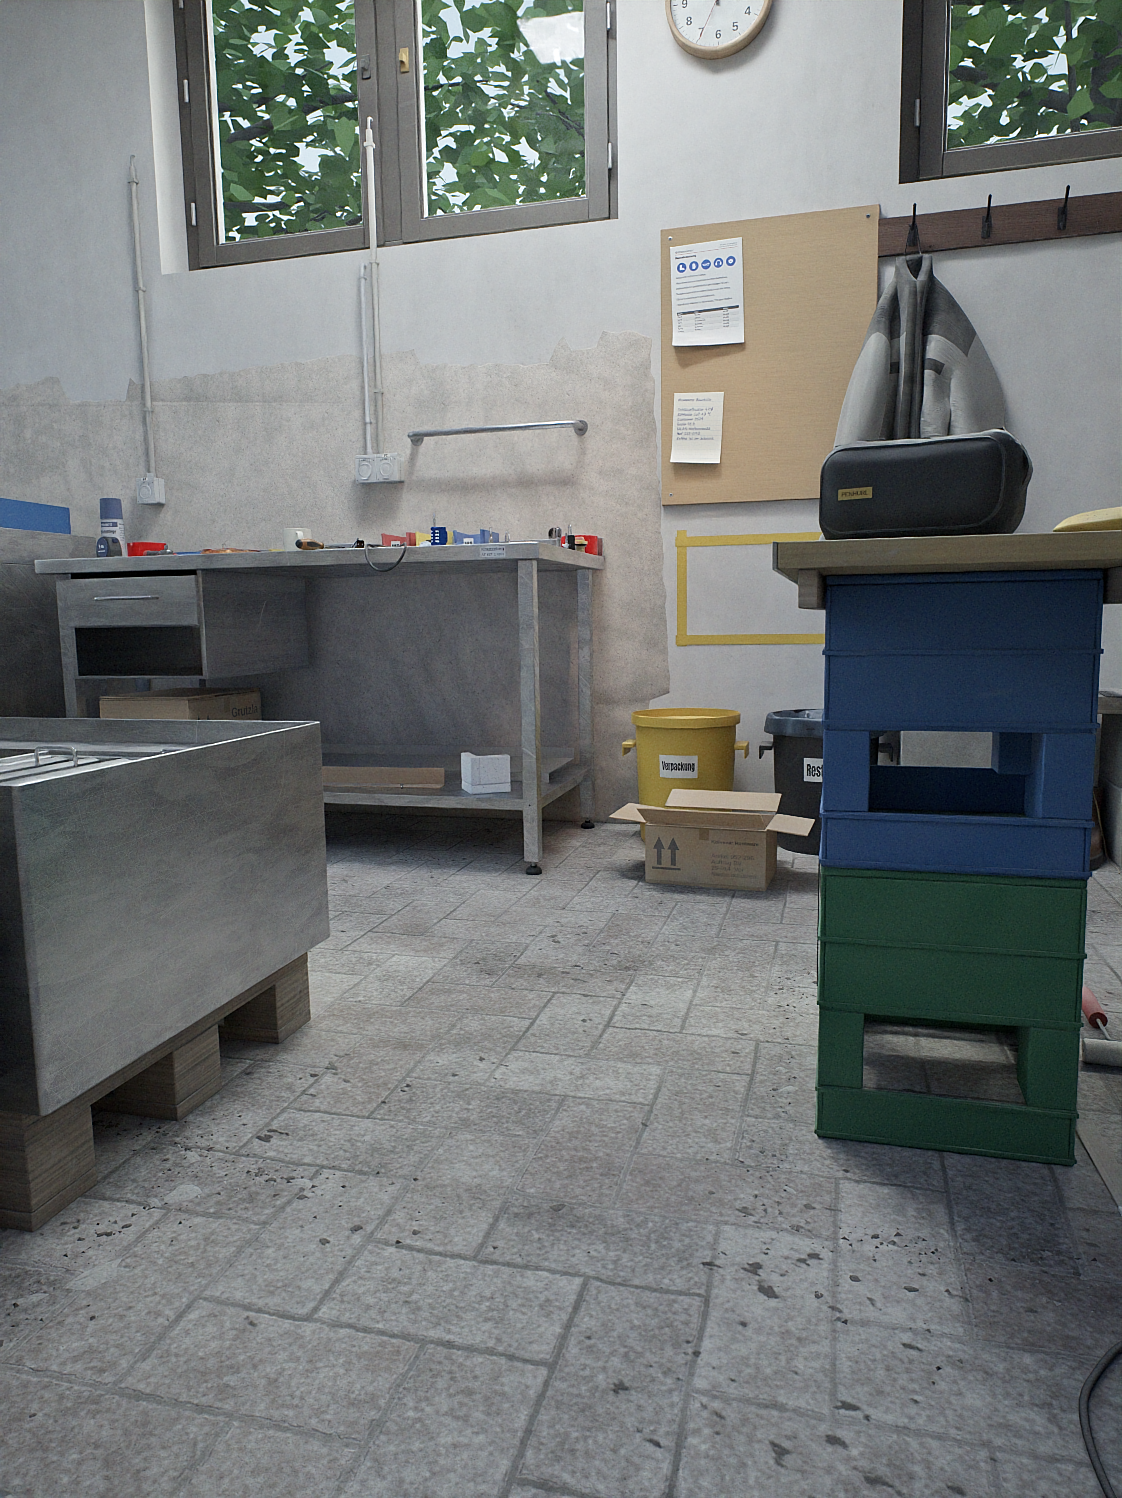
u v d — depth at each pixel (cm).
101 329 348.4
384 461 320.7
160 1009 123.4
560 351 307.2
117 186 339.9
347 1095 140.1
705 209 291.2
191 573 292.2
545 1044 155.8
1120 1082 140.4
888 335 268.7
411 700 335.0
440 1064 149.4
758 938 205.2
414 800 264.7
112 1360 90.4
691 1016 165.8
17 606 309.0
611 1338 92.2
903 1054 150.4
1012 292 273.1
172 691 315.8
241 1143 127.7
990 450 103.8
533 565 248.9
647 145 293.2
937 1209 111.3
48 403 357.6
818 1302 96.6
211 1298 98.5
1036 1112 119.3
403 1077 145.4
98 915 112.7
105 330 348.0
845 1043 124.6
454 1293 98.6
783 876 253.3
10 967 104.3
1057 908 116.1
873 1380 86.6
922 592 115.2
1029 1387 85.6
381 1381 87.4
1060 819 114.5
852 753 119.5
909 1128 123.8
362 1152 125.0
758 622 302.0
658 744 281.8
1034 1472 77.1
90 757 157.6
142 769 119.4
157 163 336.6
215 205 346.8
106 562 275.8
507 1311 96.0
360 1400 85.3
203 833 131.1
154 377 345.3
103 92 336.9
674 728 277.6
